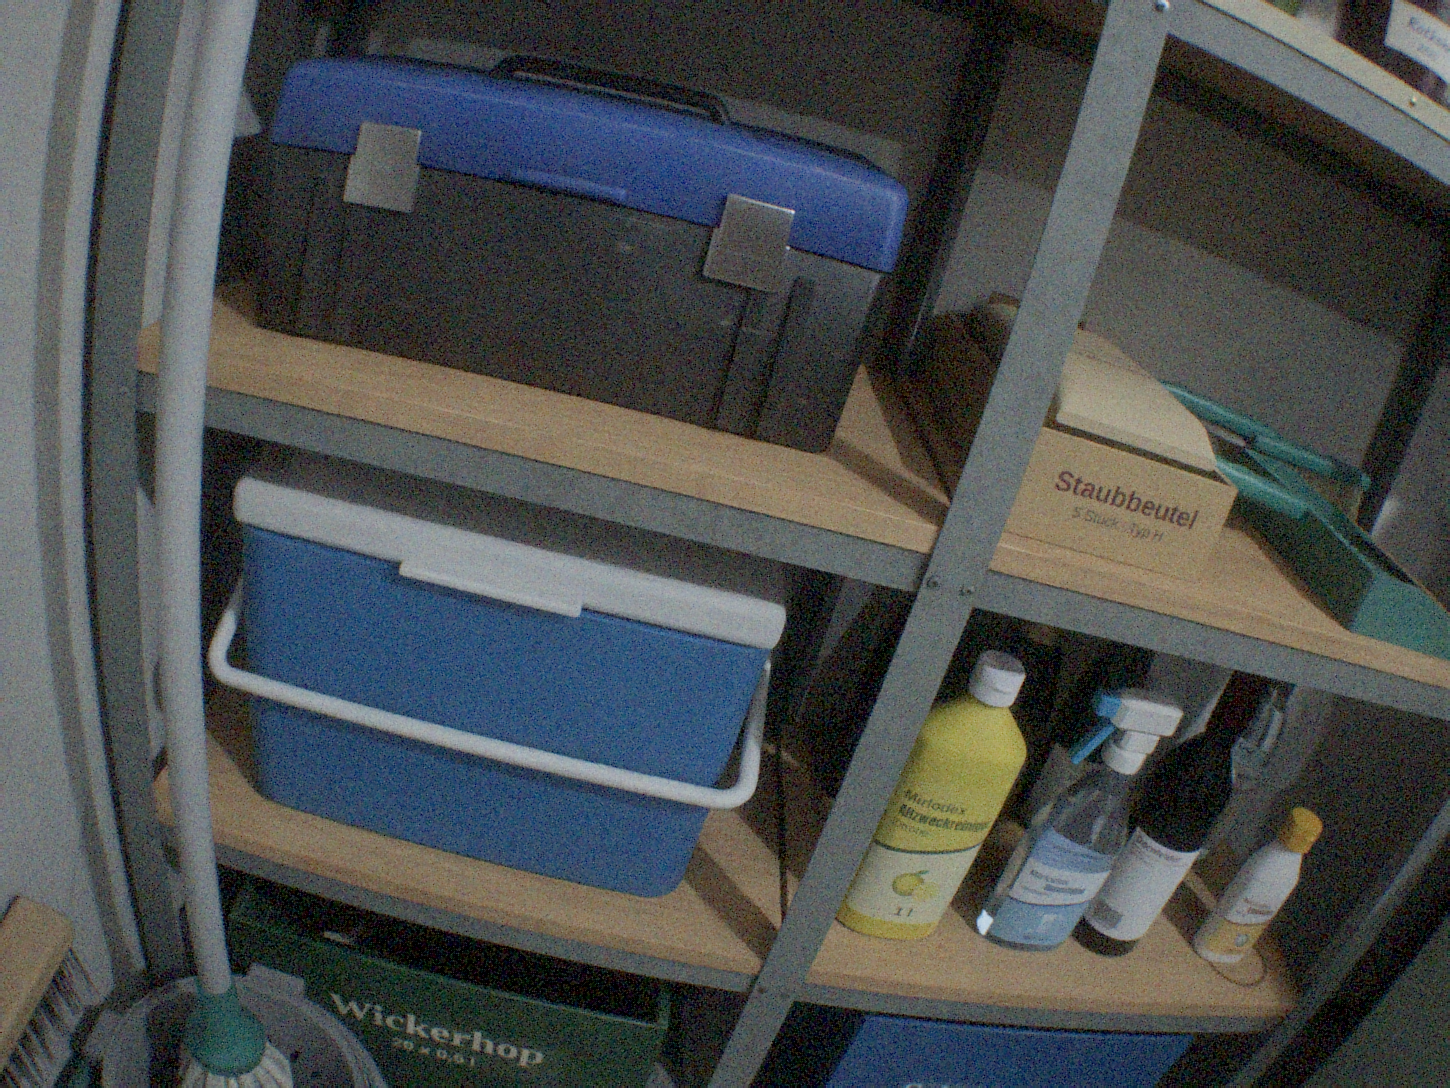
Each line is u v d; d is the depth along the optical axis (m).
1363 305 0.851
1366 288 0.843
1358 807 1.133
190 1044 0.595
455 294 0.604
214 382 0.562
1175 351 0.885
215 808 0.738
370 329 0.615
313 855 0.731
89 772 0.682
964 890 0.885
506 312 0.609
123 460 0.582
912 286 0.858
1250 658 0.632
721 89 0.800
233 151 0.699
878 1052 0.840
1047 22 0.743
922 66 0.785
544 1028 0.831
